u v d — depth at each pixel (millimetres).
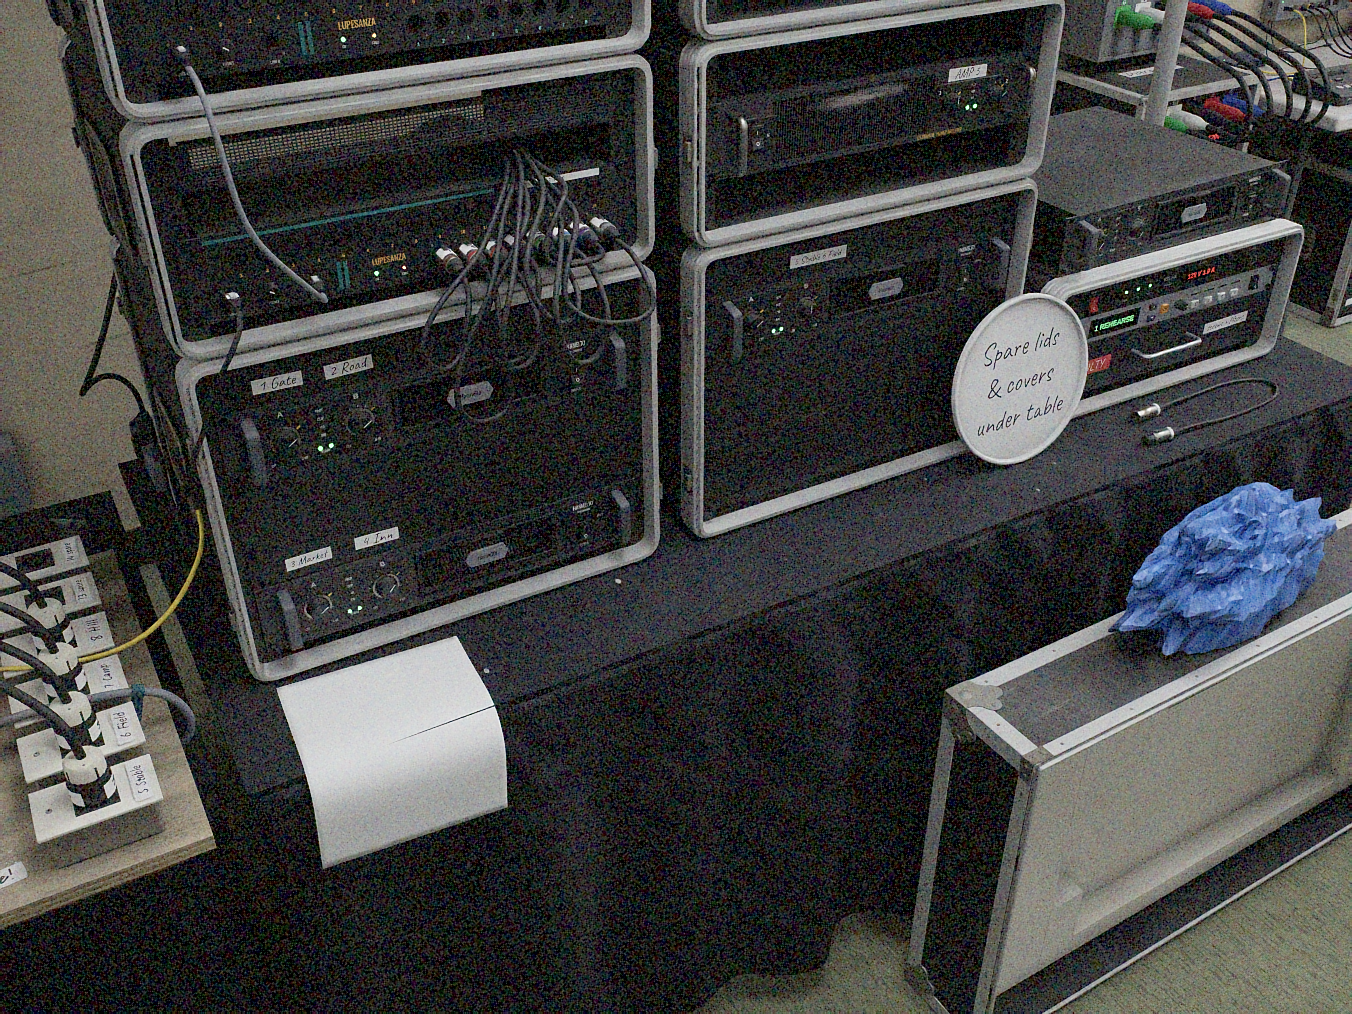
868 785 1953
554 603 1618
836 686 1721
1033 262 1940
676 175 1486
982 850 1797
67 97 2523
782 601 1619
